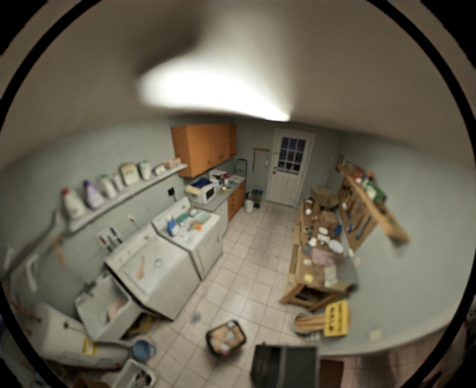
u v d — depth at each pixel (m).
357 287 0.877
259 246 2.568
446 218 0.212
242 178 3.071
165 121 1.423
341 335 0.737
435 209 0.298
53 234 0.580
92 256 0.957
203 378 0.844
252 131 3.049
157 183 1.630
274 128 2.790
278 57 0.169
